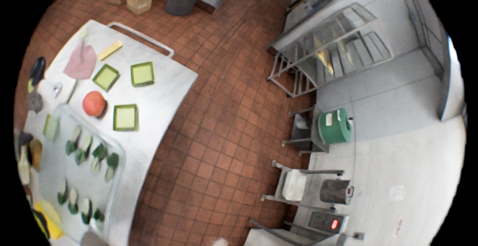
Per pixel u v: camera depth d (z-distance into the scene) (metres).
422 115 0.588
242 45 1.925
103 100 0.278
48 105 0.145
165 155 1.150
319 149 1.898
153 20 1.261
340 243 0.838
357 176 1.191
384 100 1.187
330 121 1.406
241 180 1.485
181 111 1.309
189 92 1.386
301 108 2.333
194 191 1.207
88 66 0.263
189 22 1.534
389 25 0.733
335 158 1.591
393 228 0.434
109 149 0.299
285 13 3.061
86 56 0.259
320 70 2.122
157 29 1.283
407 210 0.403
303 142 1.939
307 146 1.978
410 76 0.790
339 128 1.296
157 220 0.944
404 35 0.638
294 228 1.480
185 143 1.270
